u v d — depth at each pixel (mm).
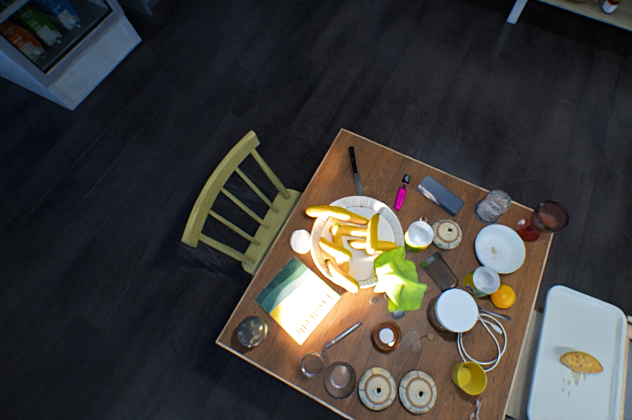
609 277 1874
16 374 1648
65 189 2021
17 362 1668
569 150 2181
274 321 1077
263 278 1127
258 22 2565
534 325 1479
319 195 1245
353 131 2209
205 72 2375
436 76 2394
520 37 2550
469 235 1196
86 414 1590
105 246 1895
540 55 2485
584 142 2206
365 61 2436
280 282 1112
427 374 998
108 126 2193
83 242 1901
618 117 2286
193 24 2546
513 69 2430
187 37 2496
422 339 1064
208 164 2100
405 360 1040
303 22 2573
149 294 1800
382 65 2425
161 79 2345
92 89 2241
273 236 1471
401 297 1090
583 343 1076
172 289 1812
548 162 2145
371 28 2560
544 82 2390
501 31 2571
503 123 2252
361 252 1164
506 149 2176
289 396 1632
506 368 1037
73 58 2036
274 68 2398
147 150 2131
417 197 1248
